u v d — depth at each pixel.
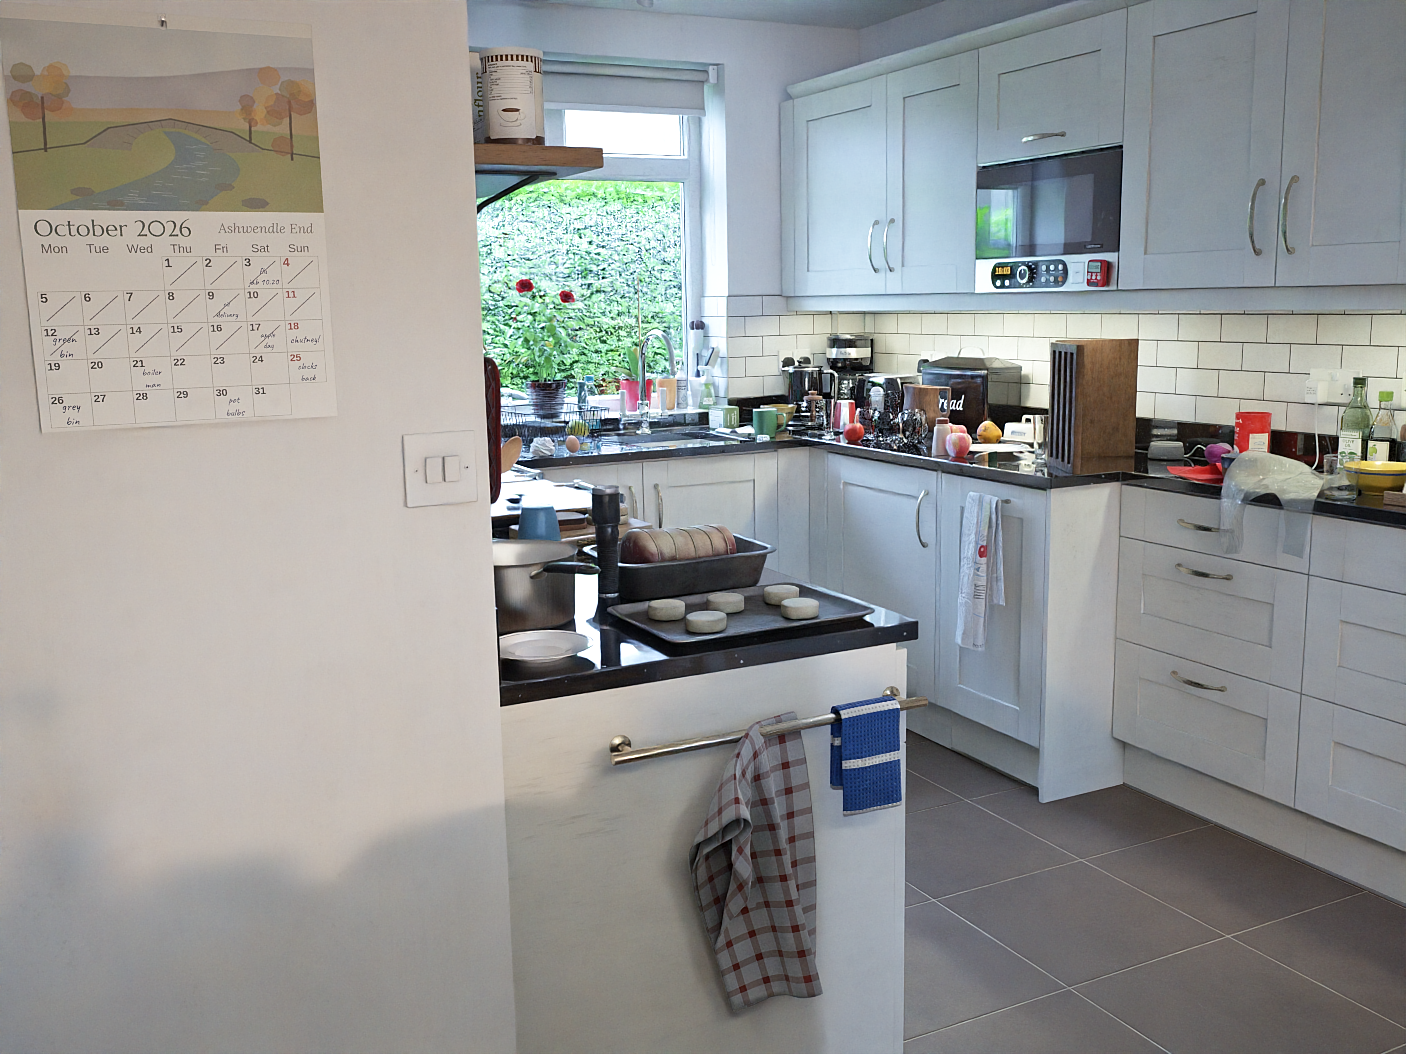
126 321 1.362
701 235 5.119
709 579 2.152
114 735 1.422
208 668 1.457
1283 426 3.495
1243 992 2.621
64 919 1.427
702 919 1.814
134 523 1.400
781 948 1.824
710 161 4.995
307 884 1.543
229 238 1.396
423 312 1.507
